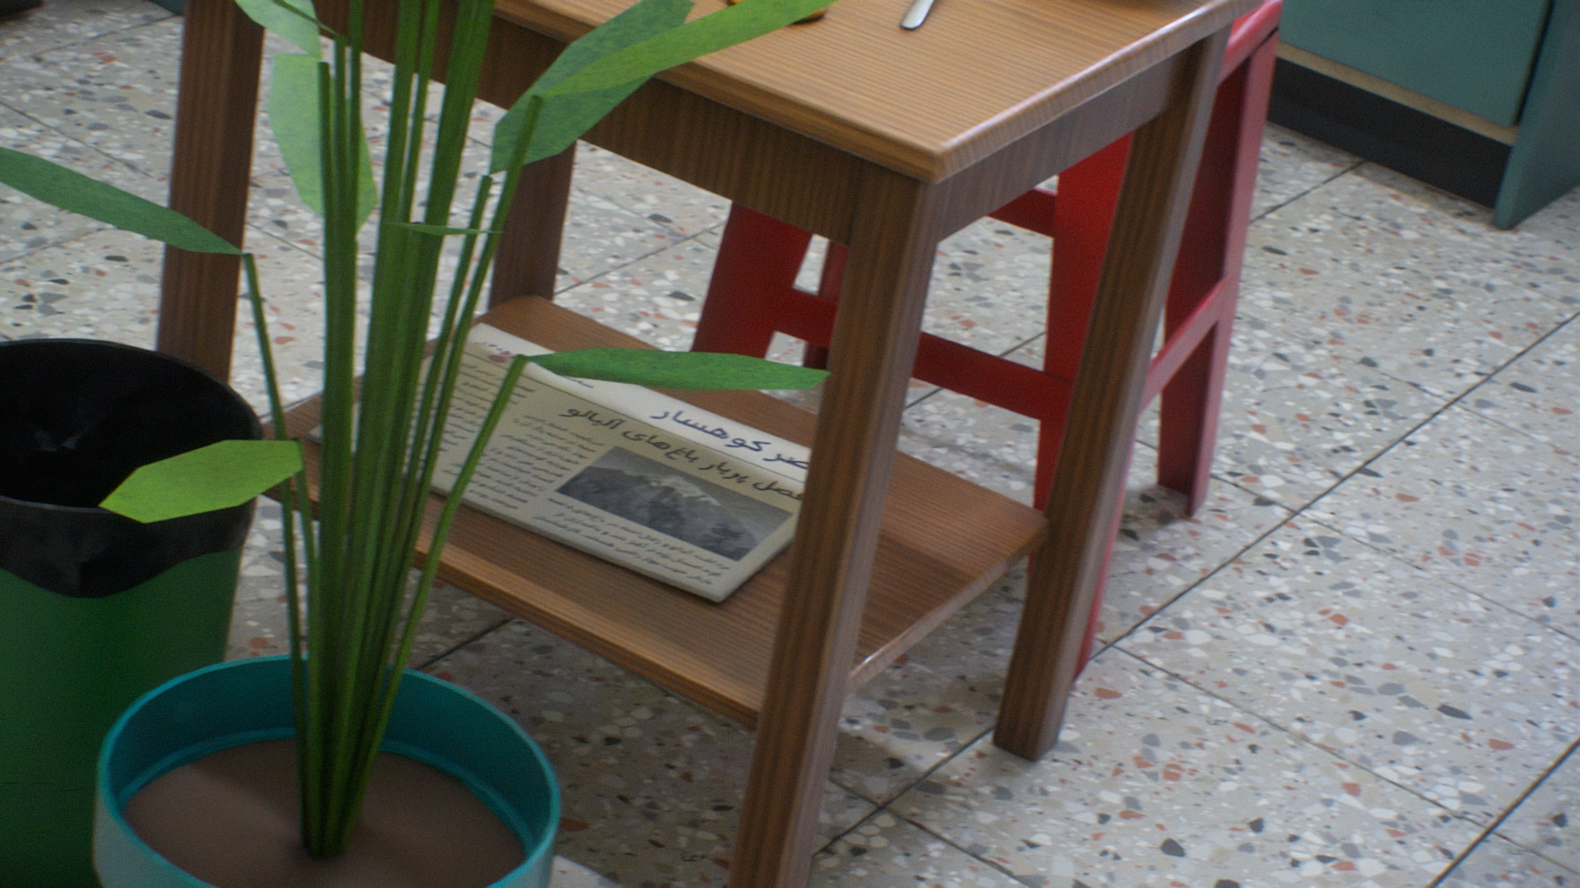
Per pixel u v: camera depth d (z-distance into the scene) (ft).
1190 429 8.189
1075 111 5.854
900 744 6.999
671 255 9.055
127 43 9.763
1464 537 8.324
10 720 5.836
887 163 5.269
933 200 5.347
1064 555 6.794
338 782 5.208
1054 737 7.047
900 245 5.351
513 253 7.307
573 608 6.146
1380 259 9.895
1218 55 6.322
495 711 5.516
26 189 4.586
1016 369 7.159
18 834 5.963
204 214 6.141
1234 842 6.871
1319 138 10.707
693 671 6.017
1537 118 10.101
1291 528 8.207
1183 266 8.000
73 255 8.429
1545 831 7.120
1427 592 8.022
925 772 6.922
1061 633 6.861
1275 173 10.392
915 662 7.315
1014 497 8.107
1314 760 7.222
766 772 5.856
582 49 5.184
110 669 5.810
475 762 5.581
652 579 6.292
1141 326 6.534
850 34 5.608
